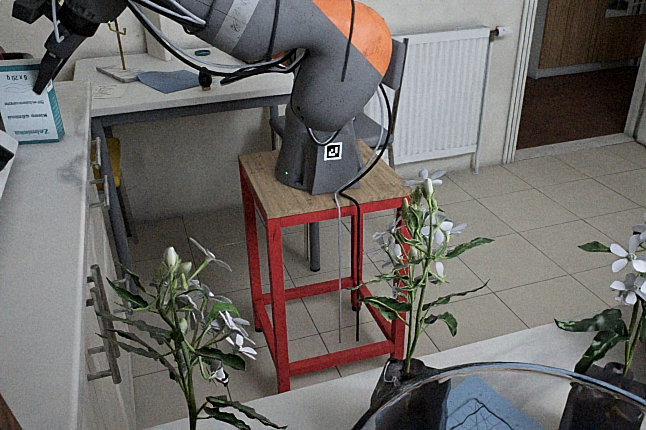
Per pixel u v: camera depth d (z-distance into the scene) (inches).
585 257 91.35
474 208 106.13
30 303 24.90
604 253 92.24
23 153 39.67
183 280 11.93
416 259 15.10
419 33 100.55
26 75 38.92
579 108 153.18
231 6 35.03
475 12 105.66
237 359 11.92
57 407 19.77
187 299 12.26
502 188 113.04
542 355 21.52
